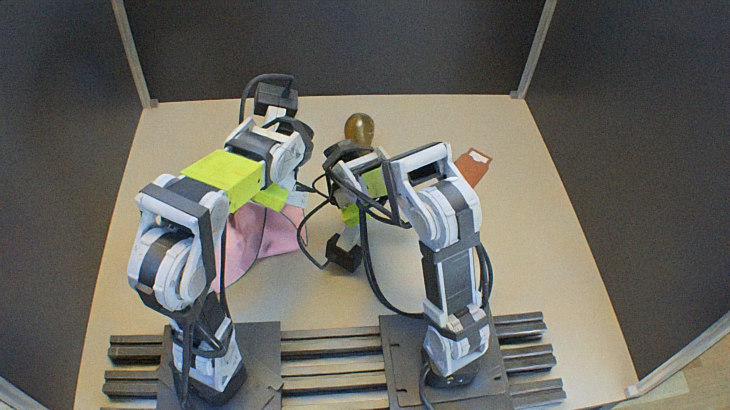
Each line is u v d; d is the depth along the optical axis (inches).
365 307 36.69
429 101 52.10
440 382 30.21
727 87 24.35
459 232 23.59
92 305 34.91
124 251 38.16
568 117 43.97
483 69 50.77
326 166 32.71
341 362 33.87
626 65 34.32
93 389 30.90
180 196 19.78
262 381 30.45
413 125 49.54
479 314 27.53
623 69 34.76
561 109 45.20
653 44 30.82
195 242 19.78
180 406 27.84
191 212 19.16
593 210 40.47
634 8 32.42
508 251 40.65
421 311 36.76
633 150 34.36
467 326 26.70
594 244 40.45
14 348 23.72
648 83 31.90
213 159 23.25
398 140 48.04
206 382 27.56
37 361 26.03
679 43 28.12
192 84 48.33
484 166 46.24
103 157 38.54
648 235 32.94
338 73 49.46
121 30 41.53
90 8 34.96
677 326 29.58
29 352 25.26
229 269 37.83
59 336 29.24
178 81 47.80
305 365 33.55
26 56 26.00
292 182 27.91
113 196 40.55
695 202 27.88
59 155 30.79
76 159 33.46
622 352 35.23
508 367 32.62
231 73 47.93
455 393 30.74
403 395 30.50
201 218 19.18
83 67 34.37
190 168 22.11
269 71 48.32
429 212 23.71
